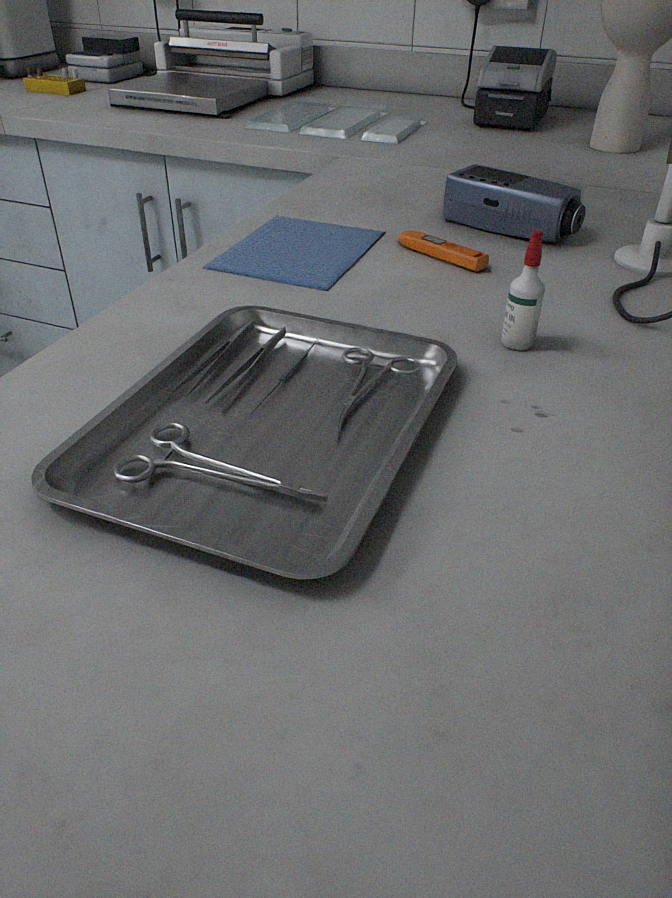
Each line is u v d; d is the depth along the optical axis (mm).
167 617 417
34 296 1774
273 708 369
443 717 366
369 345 675
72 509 492
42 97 1637
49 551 459
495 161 1235
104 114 1500
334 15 1710
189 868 306
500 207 913
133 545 464
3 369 1981
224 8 1799
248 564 429
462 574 447
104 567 448
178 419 581
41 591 432
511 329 672
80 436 528
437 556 460
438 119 1499
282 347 682
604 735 359
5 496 502
